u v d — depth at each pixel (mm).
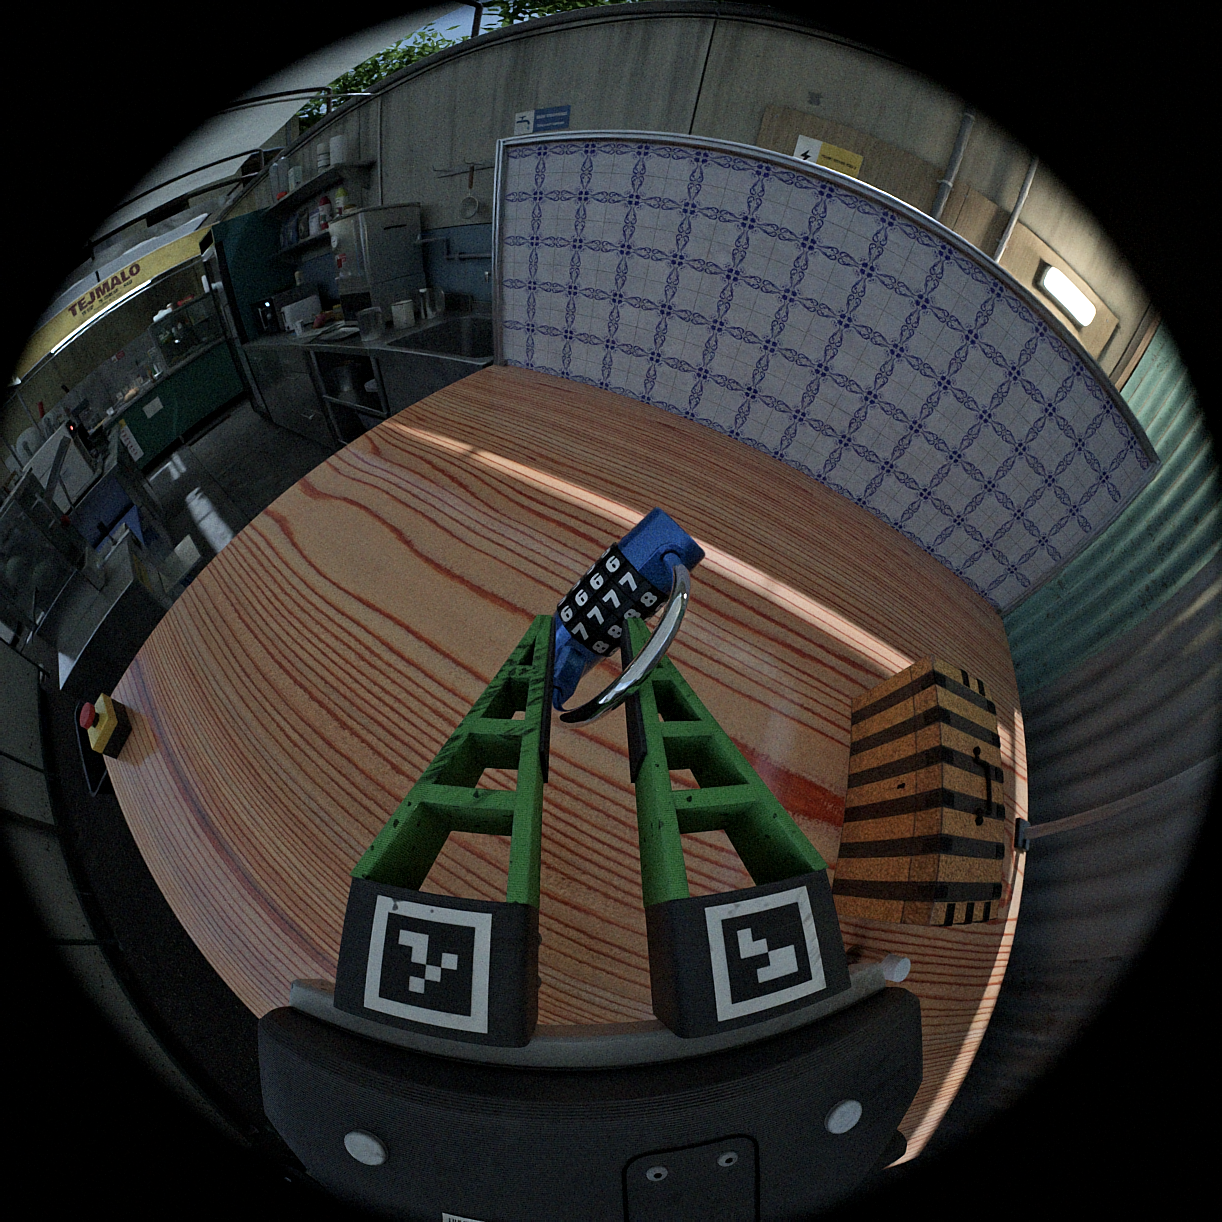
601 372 778
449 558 469
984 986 171
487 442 626
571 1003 222
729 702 411
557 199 441
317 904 227
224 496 1636
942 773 231
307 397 1485
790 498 663
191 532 1441
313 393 1427
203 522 1496
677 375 704
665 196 383
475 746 68
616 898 286
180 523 1467
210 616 360
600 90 341
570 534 519
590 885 291
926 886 183
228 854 219
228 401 2492
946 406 434
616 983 238
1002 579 574
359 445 597
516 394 751
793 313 481
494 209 473
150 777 220
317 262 1244
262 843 241
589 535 522
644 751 65
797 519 627
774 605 501
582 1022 211
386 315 1160
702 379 686
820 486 718
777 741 391
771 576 531
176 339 1826
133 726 239
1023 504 434
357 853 268
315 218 845
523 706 85
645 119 426
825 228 317
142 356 1473
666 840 50
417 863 53
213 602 373
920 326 359
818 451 677
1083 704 344
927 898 174
